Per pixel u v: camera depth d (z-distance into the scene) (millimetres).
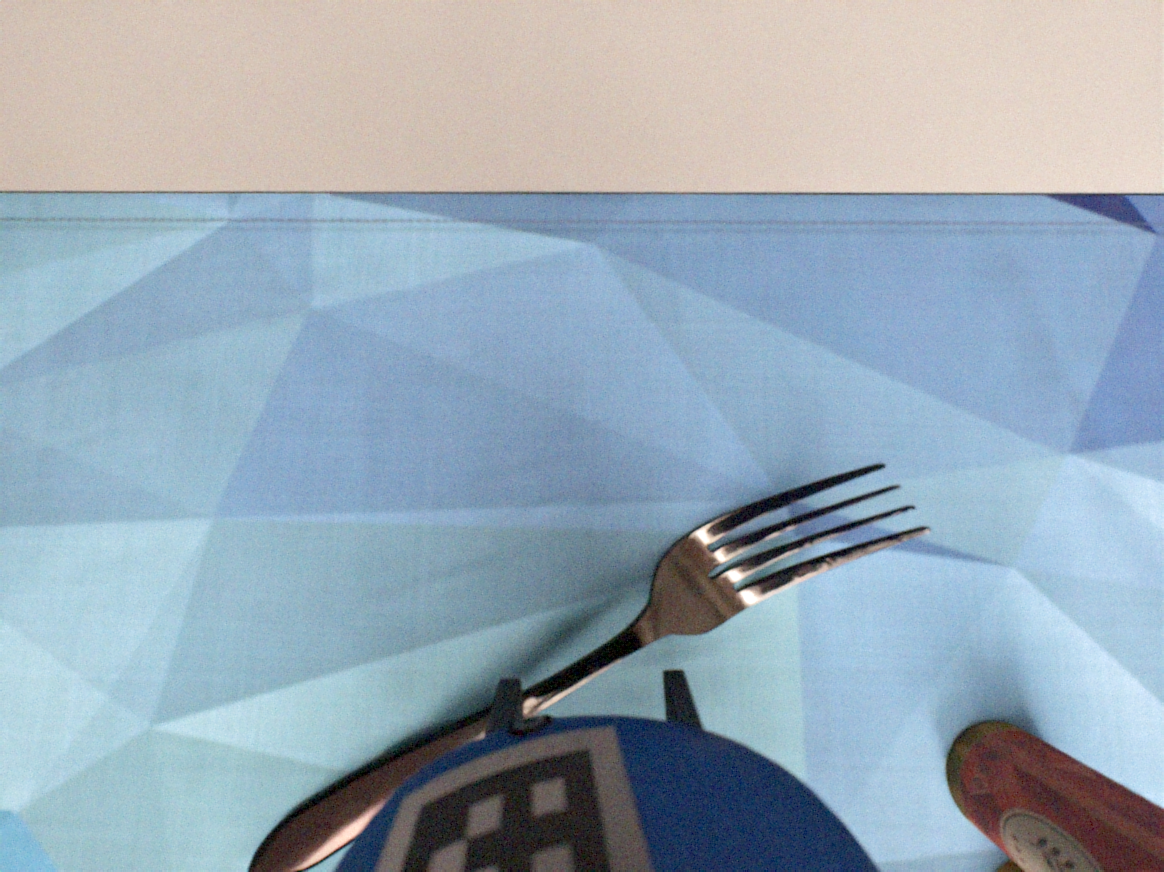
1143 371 113
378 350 120
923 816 102
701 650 108
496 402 117
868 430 114
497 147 107
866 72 86
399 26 79
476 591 112
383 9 76
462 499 115
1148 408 112
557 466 115
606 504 113
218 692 111
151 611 114
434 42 82
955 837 102
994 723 103
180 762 109
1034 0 73
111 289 125
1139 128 97
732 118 97
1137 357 114
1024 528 110
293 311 122
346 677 110
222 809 107
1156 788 102
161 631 113
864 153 106
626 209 123
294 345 121
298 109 98
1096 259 117
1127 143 102
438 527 114
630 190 122
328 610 112
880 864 102
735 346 117
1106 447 111
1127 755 103
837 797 104
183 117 101
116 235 127
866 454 113
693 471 114
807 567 101
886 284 118
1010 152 105
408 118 99
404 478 116
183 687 111
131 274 125
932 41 80
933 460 112
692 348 118
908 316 117
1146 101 91
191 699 111
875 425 114
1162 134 99
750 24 77
